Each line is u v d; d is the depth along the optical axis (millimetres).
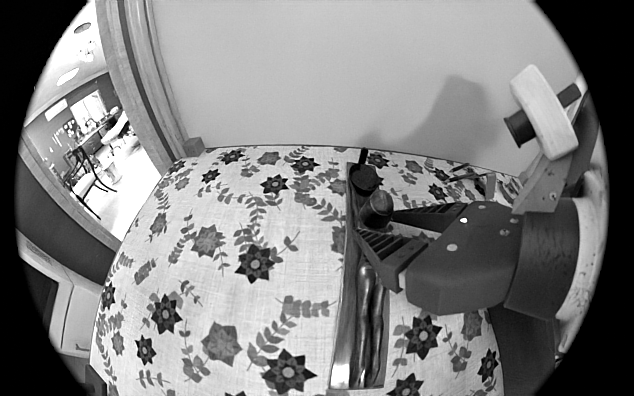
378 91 251
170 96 233
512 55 98
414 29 150
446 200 252
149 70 159
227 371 97
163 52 164
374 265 104
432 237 204
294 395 88
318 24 169
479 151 307
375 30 167
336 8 146
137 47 116
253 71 230
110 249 564
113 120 3045
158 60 166
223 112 288
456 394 57
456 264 53
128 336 85
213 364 99
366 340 107
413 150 341
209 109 279
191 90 241
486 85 179
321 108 287
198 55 190
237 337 124
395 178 286
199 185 267
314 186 267
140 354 77
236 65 218
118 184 1408
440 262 60
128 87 552
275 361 112
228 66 217
